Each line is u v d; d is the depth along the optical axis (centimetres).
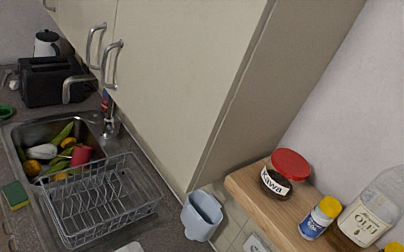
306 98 72.0
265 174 67.1
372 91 61.1
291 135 78.1
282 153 67.2
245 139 65.5
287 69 56.0
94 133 139.6
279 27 45.4
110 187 120.4
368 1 57.8
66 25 98.0
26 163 125.8
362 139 64.7
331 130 69.6
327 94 68.6
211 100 52.1
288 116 72.5
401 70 56.1
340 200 71.5
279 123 71.9
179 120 60.7
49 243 95.6
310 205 70.0
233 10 44.4
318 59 61.7
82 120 144.7
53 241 96.6
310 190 74.1
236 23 44.5
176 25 55.1
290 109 70.3
